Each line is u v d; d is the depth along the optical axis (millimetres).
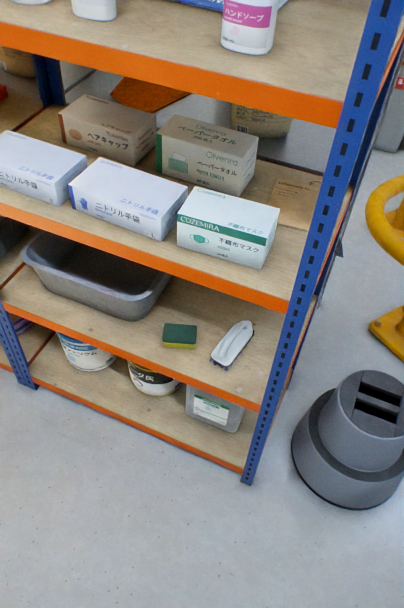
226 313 1570
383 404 1543
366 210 2192
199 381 1408
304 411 1953
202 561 1591
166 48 803
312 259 927
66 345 1808
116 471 1772
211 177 1247
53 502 1695
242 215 1064
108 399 1844
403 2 596
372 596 1543
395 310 2266
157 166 1298
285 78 748
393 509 1717
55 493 1715
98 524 1654
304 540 1642
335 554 1618
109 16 860
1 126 1436
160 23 868
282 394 1882
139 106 1528
